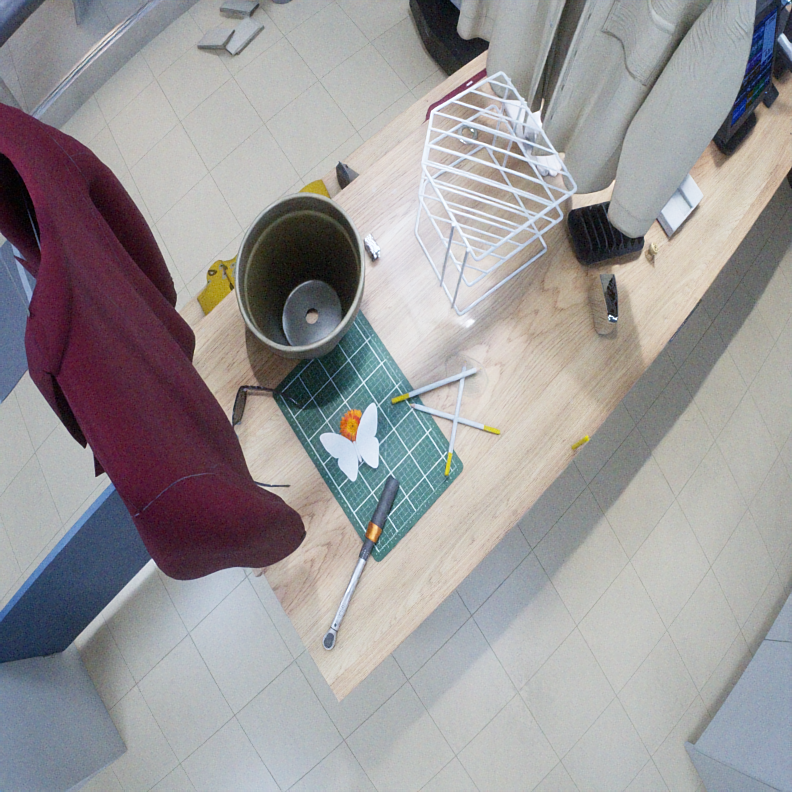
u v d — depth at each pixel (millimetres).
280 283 1177
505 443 1177
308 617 1120
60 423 2117
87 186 647
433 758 1923
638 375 1201
